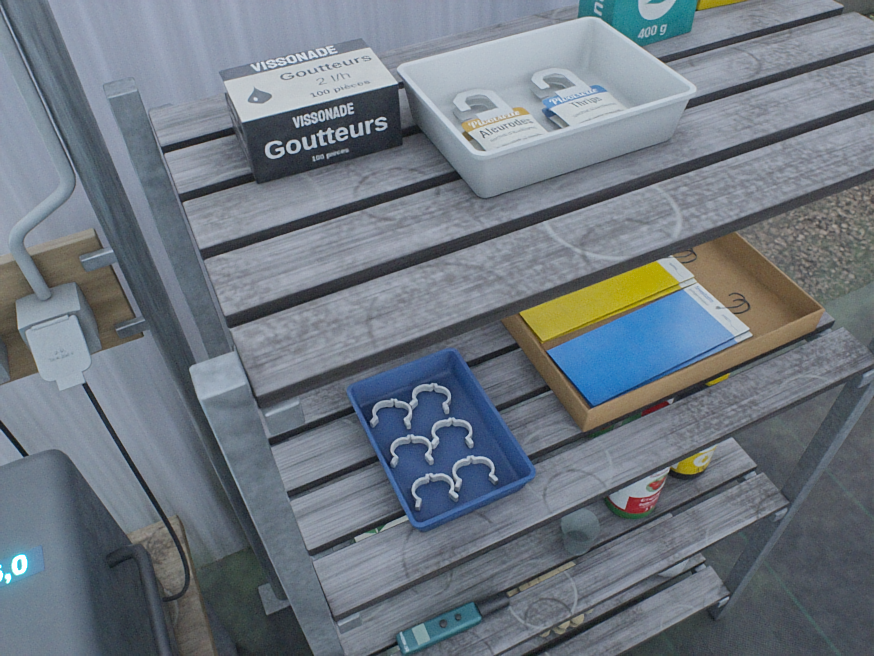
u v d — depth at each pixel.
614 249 0.542
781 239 2.363
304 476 0.836
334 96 0.586
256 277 0.535
